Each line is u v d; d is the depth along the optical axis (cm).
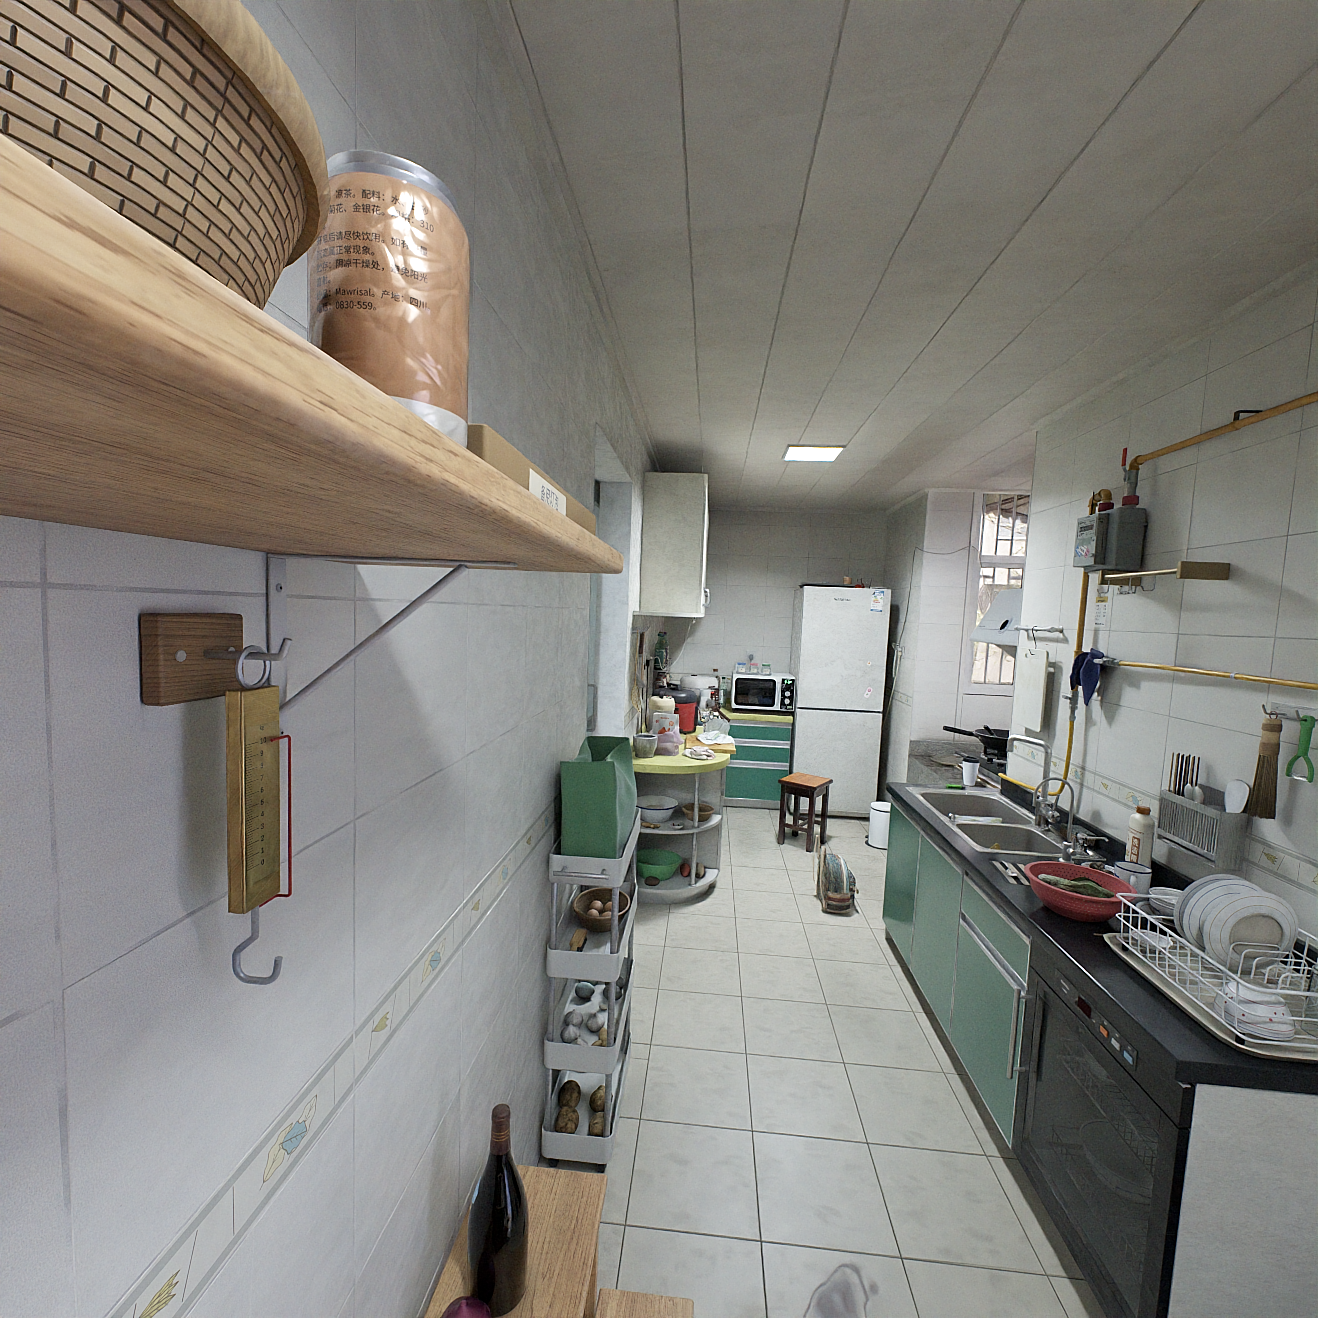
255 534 39.6
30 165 8.5
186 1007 49.9
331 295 25.1
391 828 81.7
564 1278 99.1
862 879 370.9
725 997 250.9
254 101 15.4
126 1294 45.7
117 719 42.9
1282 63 99.8
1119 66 101.6
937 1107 198.2
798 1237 154.7
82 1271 42.2
